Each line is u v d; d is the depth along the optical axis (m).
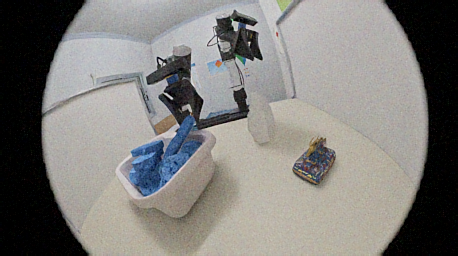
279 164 0.321
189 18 1.689
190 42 1.976
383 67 0.106
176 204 0.195
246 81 2.277
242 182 0.302
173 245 0.151
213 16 1.742
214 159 0.438
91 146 0.341
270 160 0.348
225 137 0.582
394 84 0.084
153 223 0.205
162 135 0.462
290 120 0.544
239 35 0.332
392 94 0.101
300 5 0.314
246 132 0.567
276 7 0.645
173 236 0.174
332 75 0.369
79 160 0.224
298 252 0.102
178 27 1.814
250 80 2.266
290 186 0.242
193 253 0.136
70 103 0.181
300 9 0.335
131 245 0.117
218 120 0.841
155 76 0.251
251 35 0.372
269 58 2.070
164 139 0.452
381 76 0.127
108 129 0.504
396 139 0.101
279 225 0.166
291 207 0.193
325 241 0.095
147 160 0.249
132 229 0.170
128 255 0.080
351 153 0.233
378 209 0.064
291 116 0.580
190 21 1.767
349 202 0.132
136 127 0.784
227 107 2.501
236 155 0.424
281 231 0.153
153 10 0.955
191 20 1.757
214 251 0.141
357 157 0.210
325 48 0.338
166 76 0.263
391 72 0.082
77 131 0.242
